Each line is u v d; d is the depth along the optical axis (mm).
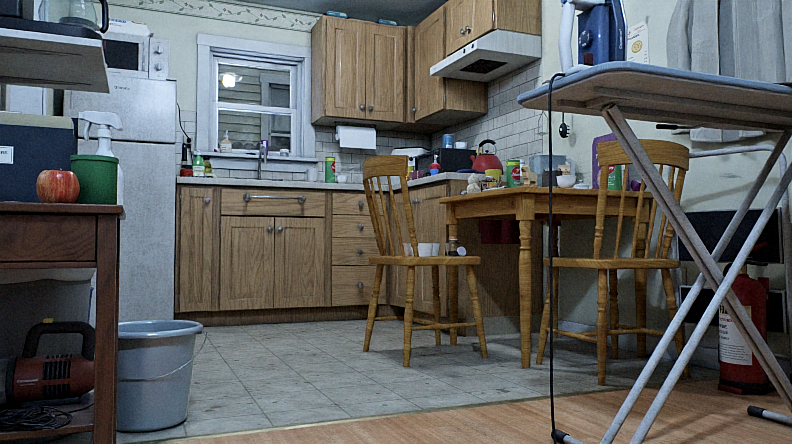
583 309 3231
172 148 3503
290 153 4578
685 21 2543
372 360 2645
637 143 1420
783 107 1518
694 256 1524
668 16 2741
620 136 1439
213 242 3676
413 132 4873
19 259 1147
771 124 1719
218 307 3675
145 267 3428
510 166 2959
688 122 1706
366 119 4398
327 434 1613
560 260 2425
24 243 1151
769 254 2148
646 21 2858
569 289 3338
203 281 3628
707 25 2475
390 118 4451
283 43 4498
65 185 1191
